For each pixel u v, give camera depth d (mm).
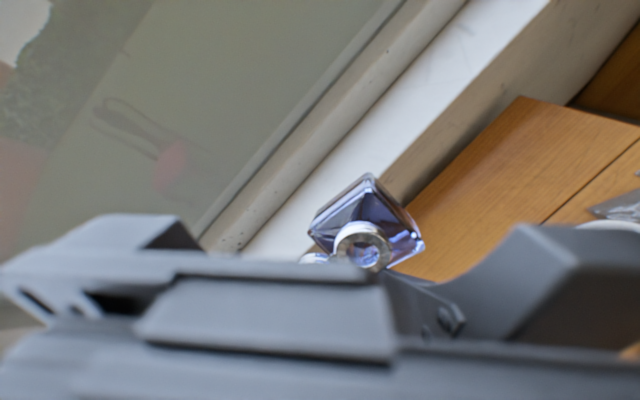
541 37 317
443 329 56
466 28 238
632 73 741
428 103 231
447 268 338
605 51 667
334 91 243
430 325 65
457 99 223
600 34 502
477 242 330
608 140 294
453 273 332
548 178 313
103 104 1552
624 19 545
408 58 252
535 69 393
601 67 821
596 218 277
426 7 220
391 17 236
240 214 257
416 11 220
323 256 134
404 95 250
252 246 293
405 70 263
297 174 269
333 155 274
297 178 274
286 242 266
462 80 221
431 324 64
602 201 279
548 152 322
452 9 243
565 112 328
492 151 359
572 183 298
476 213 343
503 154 350
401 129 238
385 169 233
